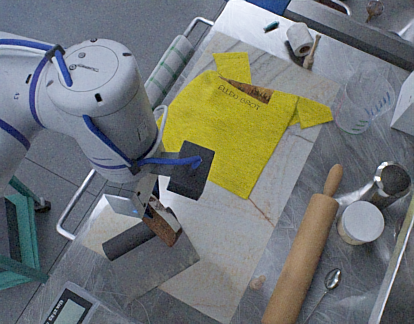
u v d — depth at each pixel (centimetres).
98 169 54.7
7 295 163.8
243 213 85.6
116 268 80.1
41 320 77.2
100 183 182.3
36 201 164.5
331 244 83.7
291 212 86.1
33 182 181.8
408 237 37.9
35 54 48.1
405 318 35.2
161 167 57.5
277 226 84.9
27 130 49.5
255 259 82.1
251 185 87.7
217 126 92.4
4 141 47.0
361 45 106.9
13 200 155.9
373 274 81.6
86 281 80.1
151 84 97.6
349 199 87.4
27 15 216.4
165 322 77.6
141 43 210.7
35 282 165.9
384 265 82.3
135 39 211.6
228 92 94.9
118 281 80.2
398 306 35.6
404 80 98.9
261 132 92.3
